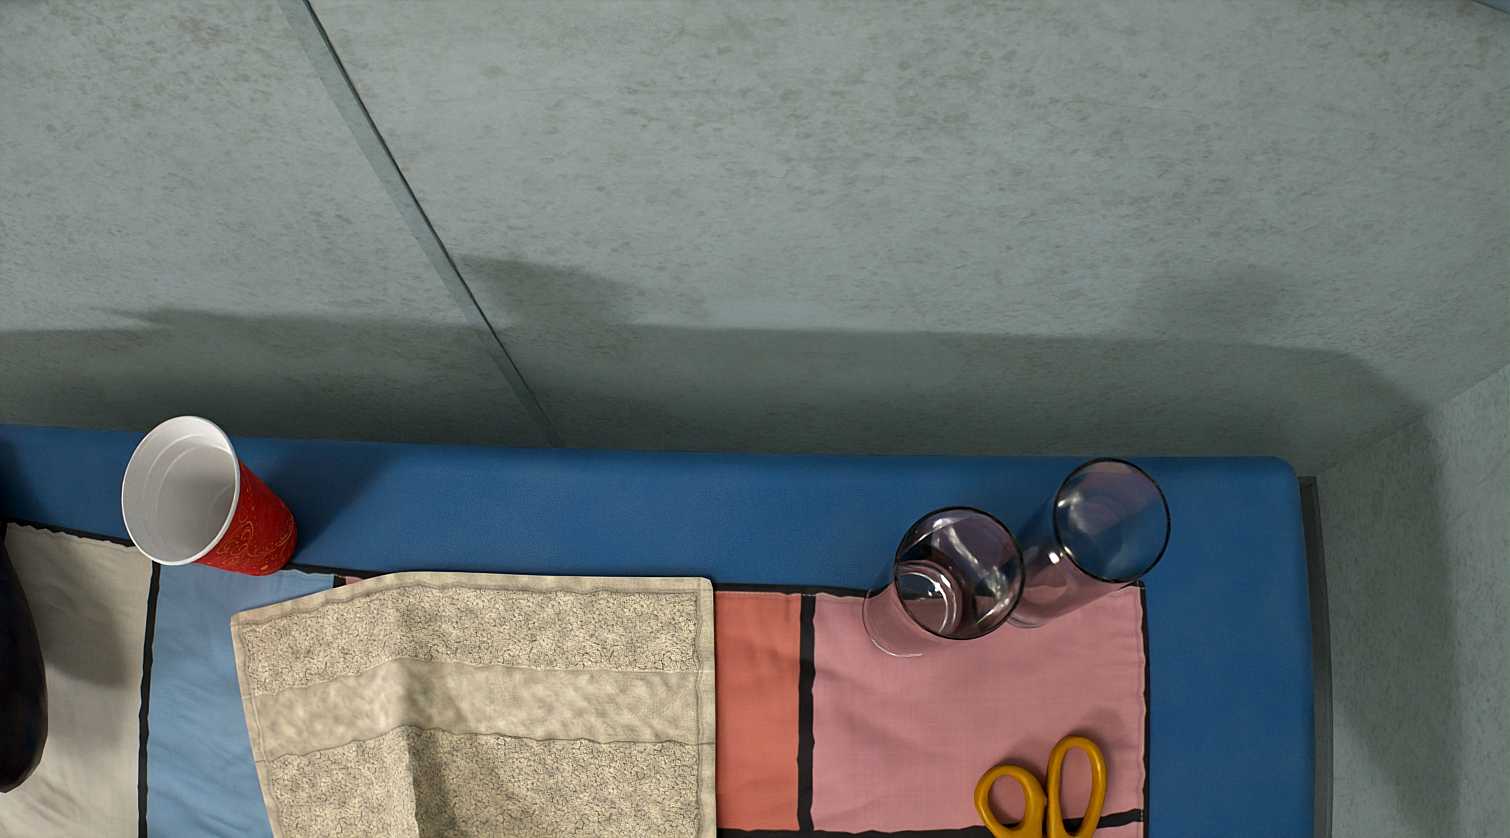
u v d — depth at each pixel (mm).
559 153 466
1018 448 946
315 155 456
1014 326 661
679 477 542
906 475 545
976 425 876
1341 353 686
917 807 482
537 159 471
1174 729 495
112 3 320
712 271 592
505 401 832
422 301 633
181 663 493
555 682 497
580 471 542
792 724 497
